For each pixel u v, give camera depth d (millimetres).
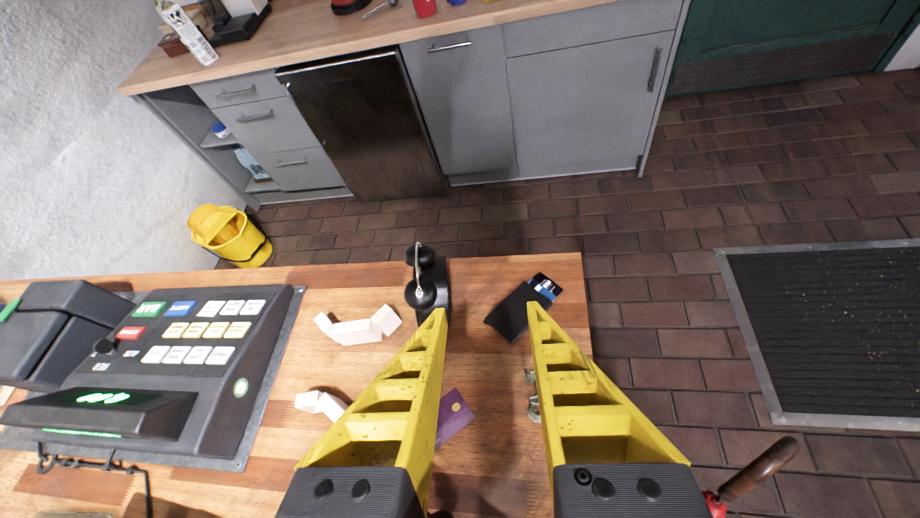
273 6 1764
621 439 101
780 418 1217
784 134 1825
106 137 1676
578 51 1375
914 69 1869
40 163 1442
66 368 669
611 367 1419
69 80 1526
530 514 454
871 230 1482
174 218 1969
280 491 533
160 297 743
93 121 1628
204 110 2028
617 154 1765
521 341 574
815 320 1348
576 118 1617
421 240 1968
